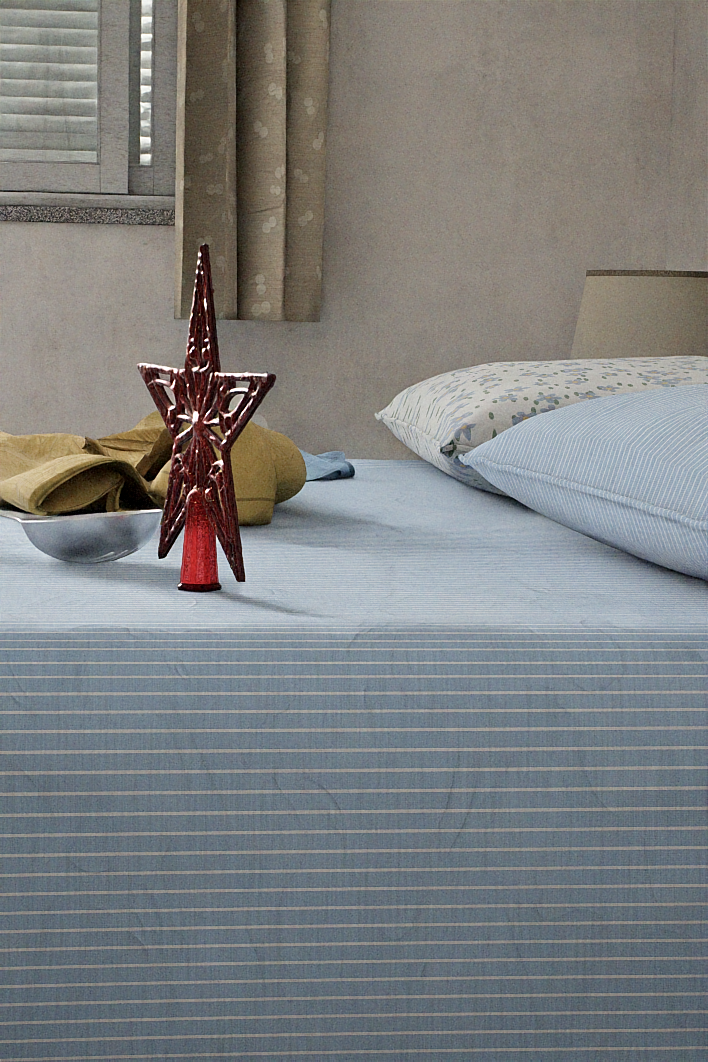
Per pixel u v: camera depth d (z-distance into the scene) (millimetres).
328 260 3319
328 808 1064
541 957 1074
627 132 3358
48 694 1049
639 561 1491
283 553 1495
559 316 3373
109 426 3302
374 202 3319
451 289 3348
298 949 1065
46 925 1050
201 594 1267
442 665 1078
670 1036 1077
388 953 1069
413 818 1068
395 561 1460
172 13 3298
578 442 1455
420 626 1106
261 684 1063
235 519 1241
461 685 1074
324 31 3134
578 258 3368
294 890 1064
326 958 1067
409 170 3321
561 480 1459
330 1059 1068
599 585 1350
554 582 1361
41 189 3272
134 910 1056
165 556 1339
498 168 3338
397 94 3307
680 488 1233
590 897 1074
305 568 1410
